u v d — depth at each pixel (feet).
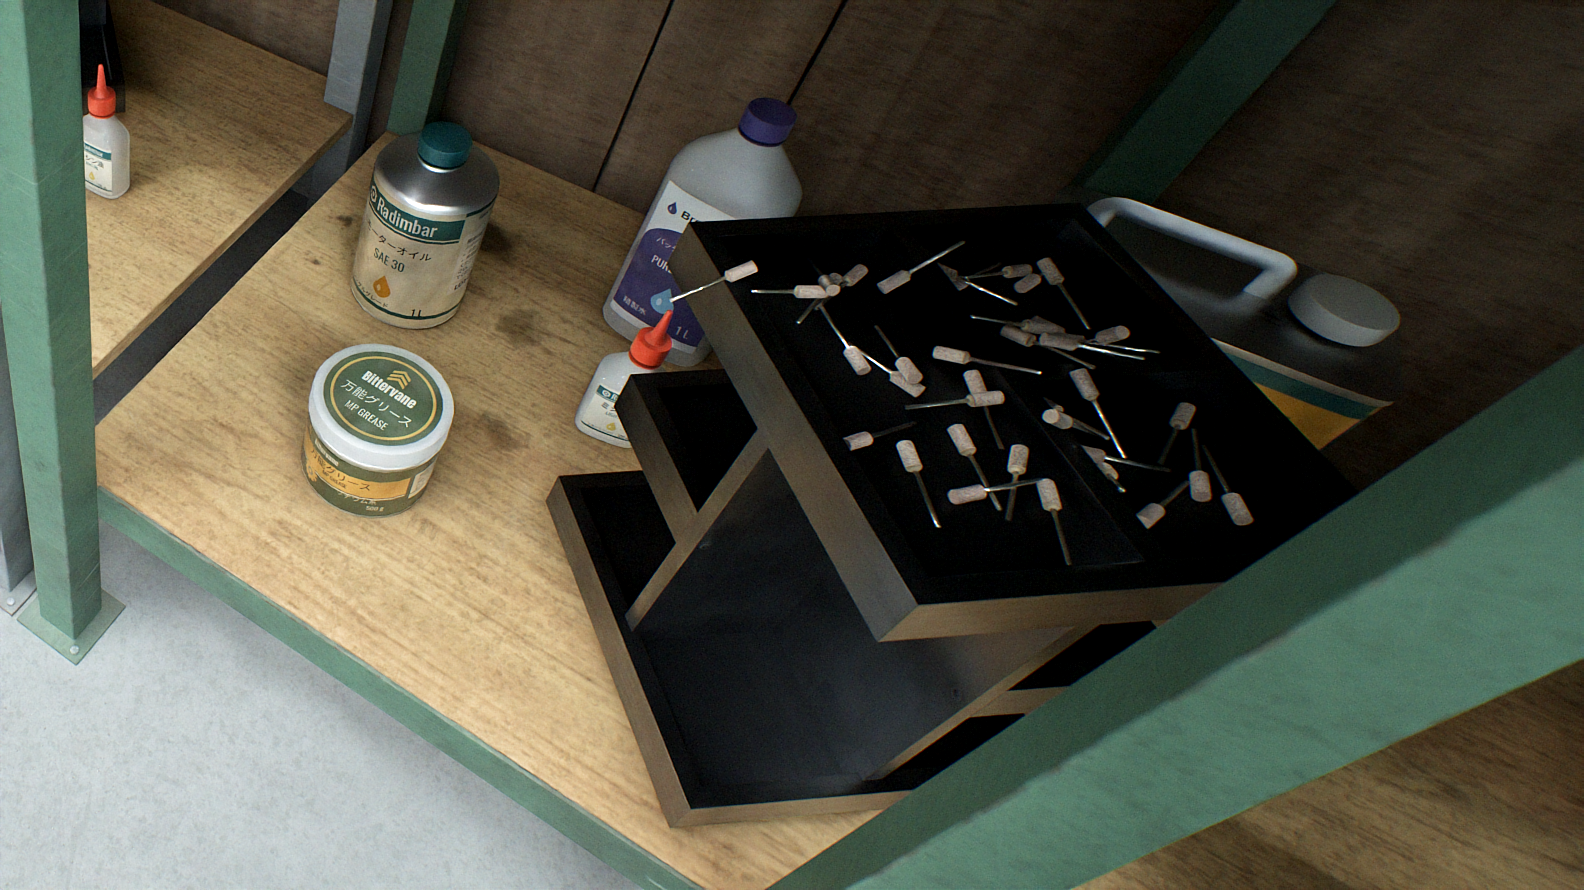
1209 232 2.122
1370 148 2.360
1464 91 2.220
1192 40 2.346
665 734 2.185
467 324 3.139
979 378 1.784
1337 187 2.433
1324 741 1.069
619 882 2.767
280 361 3.038
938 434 1.736
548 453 2.843
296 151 3.643
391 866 2.785
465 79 3.663
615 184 3.549
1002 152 2.801
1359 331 2.018
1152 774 1.211
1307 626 1.015
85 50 3.796
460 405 2.944
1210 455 1.704
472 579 2.598
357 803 2.887
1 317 2.479
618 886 2.761
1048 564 1.583
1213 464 1.692
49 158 1.875
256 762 2.954
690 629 2.345
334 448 2.568
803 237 1.989
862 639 2.110
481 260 3.312
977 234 2.023
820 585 2.223
